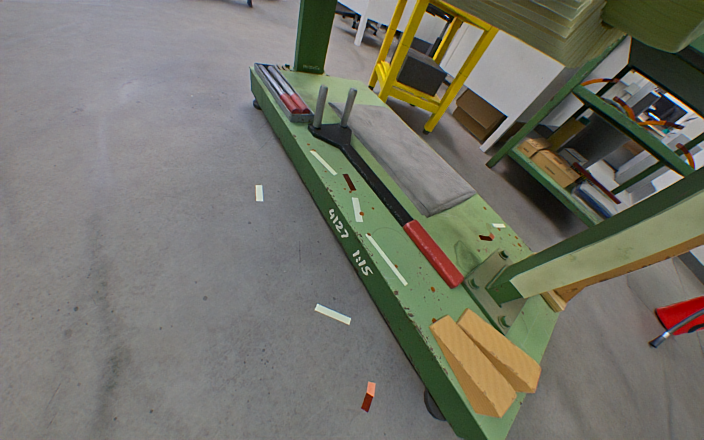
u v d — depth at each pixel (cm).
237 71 75.7
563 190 83.3
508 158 122.9
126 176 37.4
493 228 50.4
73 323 23.3
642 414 44.0
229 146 51.2
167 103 53.0
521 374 25.4
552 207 101.7
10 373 18.0
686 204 15.9
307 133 47.6
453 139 107.9
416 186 48.2
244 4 141.5
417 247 37.7
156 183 38.8
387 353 35.0
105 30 65.2
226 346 28.2
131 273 29.1
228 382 26.0
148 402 22.1
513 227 75.0
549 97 97.6
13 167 30.1
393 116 68.4
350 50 150.7
